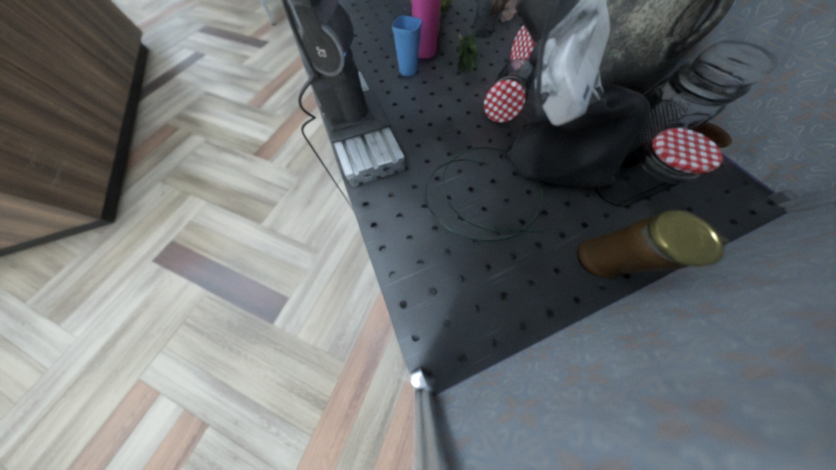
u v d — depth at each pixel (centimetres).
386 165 36.7
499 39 58.7
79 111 121.0
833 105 30.2
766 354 12.7
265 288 106.5
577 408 14.8
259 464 79.8
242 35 205.5
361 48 57.3
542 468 11.8
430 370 28.0
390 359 93.5
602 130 30.2
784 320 14.6
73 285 107.8
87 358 94.5
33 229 103.3
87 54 136.9
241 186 132.2
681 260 20.8
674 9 29.9
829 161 31.9
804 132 32.8
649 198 37.5
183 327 99.4
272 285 107.1
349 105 35.5
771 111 34.7
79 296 105.5
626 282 31.3
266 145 146.2
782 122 34.2
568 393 16.6
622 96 28.6
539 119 42.6
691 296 22.8
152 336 97.9
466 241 34.2
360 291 105.6
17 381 91.1
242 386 89.8
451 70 53.0
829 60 29.4
